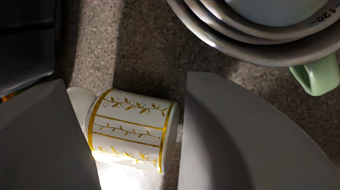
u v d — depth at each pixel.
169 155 0.138
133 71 0.172
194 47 0.143
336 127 0.119
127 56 0.167
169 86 0.165
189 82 0.052
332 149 0.127
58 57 0.202
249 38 0.072
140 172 0.232
